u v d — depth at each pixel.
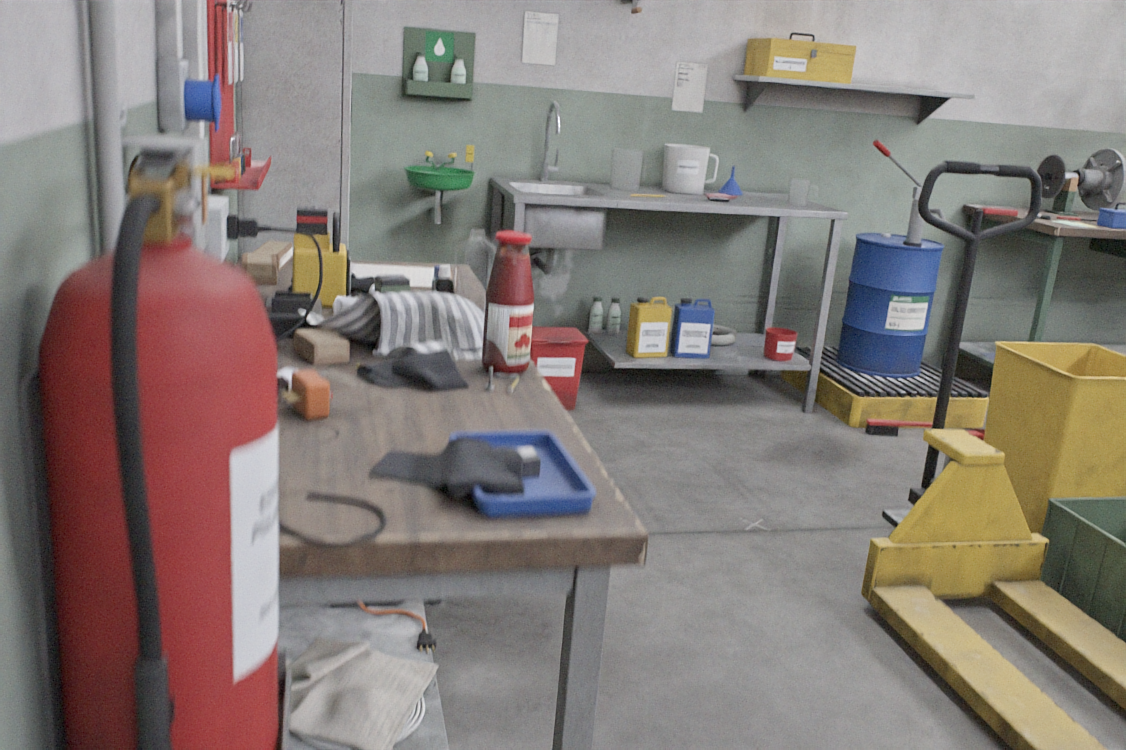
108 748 0.740
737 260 4.863
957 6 4.725
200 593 0.717
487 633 2.560
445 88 4.245
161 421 0.670
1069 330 5.401
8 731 0.675
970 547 2.820
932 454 2.958
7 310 0.662
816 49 4.344
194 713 0.742
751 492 3.589
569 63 4.414
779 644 2.621
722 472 3.752
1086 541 2.848
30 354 0.716
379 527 1.049
